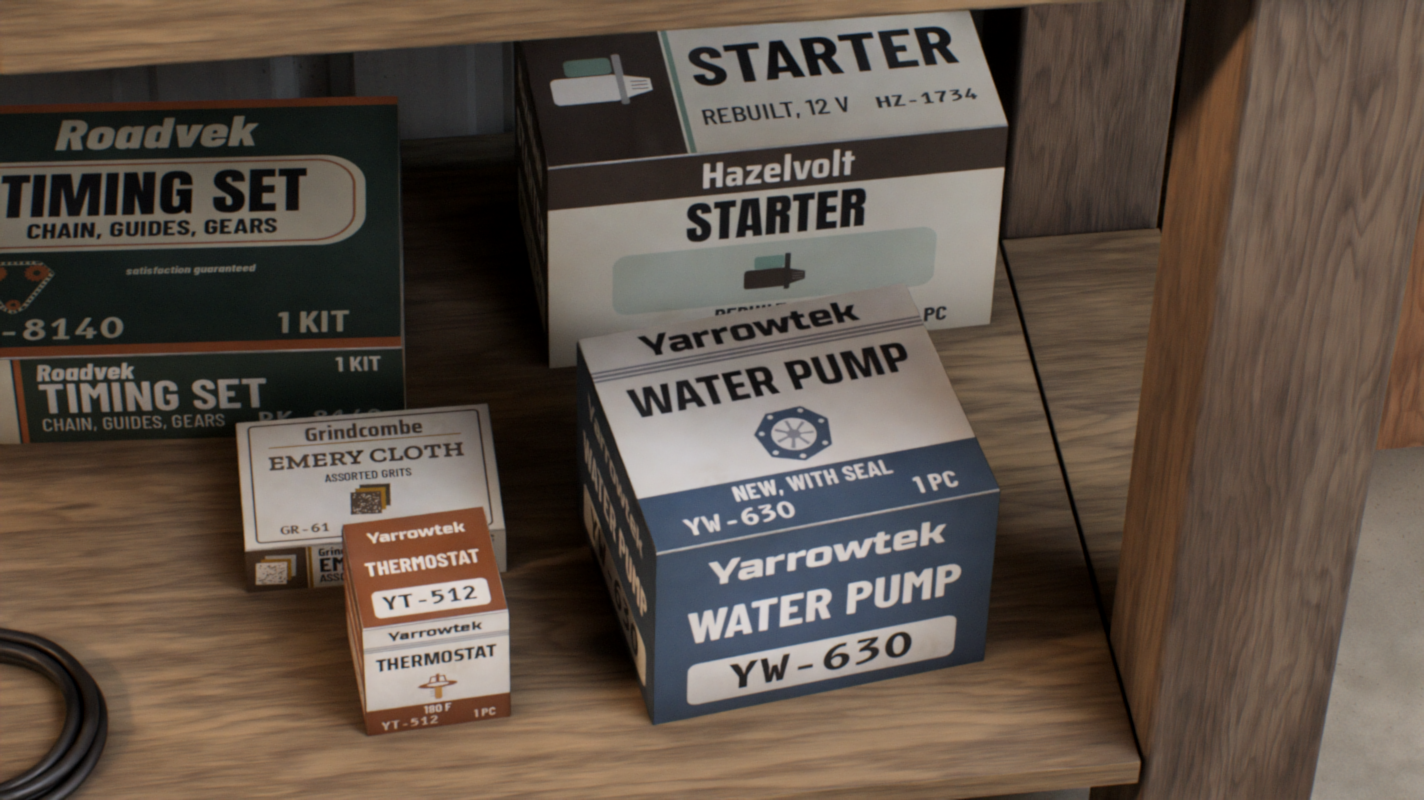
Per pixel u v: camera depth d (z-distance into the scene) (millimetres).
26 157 2242
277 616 2087
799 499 1985
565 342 2211
